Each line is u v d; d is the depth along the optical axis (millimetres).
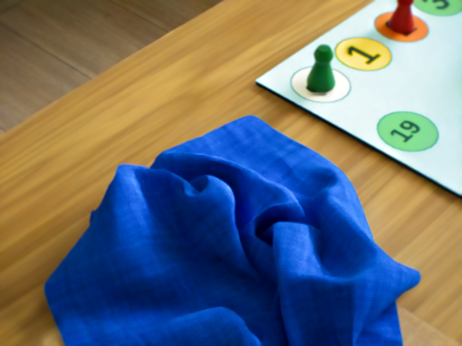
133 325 500
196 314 493
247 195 546
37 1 2082
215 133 599
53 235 552
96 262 510
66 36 1993
